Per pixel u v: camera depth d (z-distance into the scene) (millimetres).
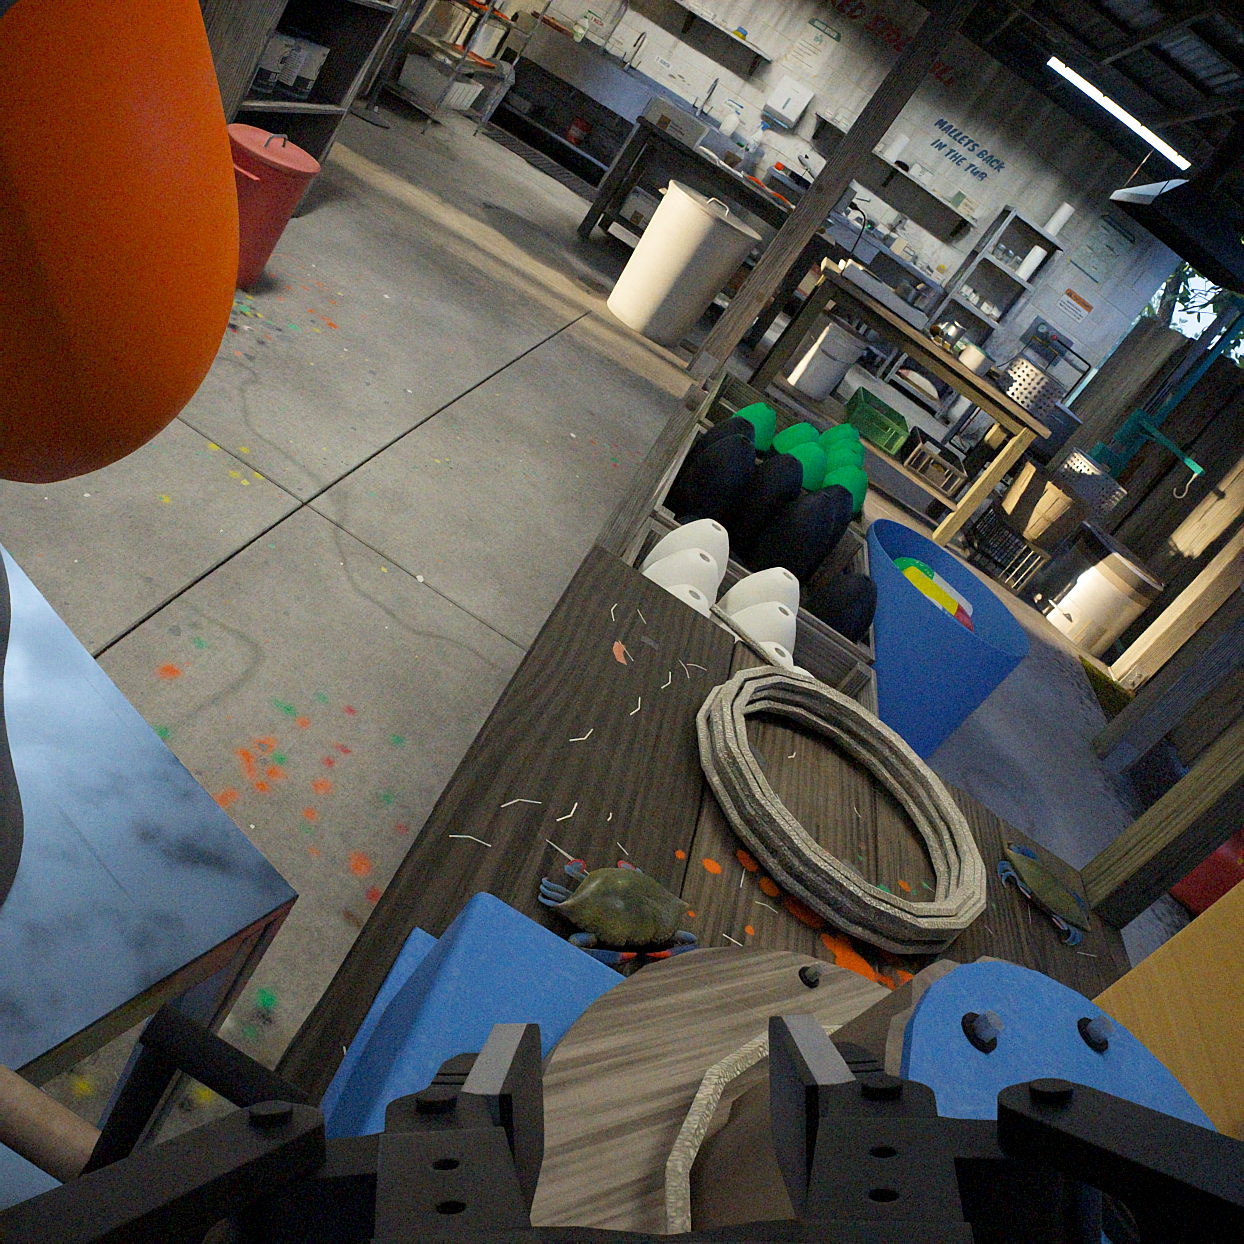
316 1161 105
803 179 7928
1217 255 5728
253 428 2338
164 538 1865
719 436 2275
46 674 655
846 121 7667
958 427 7240
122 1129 343
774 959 416
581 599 824
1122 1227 245
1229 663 3612
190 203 287
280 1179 100
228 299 339
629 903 541
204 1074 312
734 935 609
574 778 642
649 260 4805
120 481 1915
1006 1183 101
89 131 241
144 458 2015
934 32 3980
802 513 2163
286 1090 319
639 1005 356
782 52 7708
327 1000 426
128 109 249
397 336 3248
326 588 2032
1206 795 849
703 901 618
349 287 3358
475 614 2262
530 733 653
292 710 1720
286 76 3101
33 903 530
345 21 3267
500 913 382
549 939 386
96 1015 504
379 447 2605
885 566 2717
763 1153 282
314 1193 103
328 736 1722
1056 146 7568
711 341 4773
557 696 701
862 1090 111
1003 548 5621
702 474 2173
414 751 1814
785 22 7600
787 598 1662
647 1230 285
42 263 254
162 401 330
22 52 215
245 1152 98
